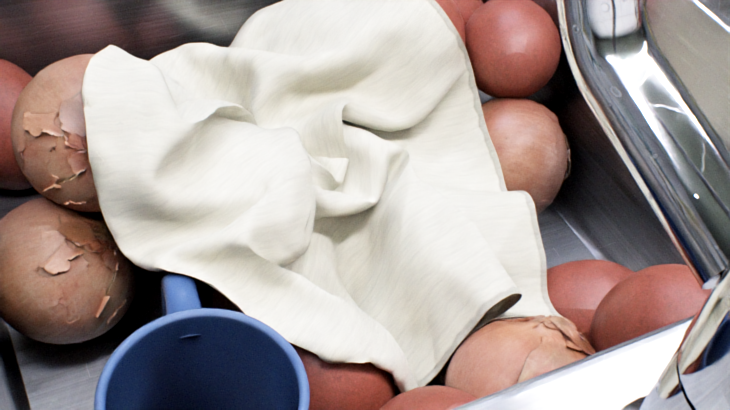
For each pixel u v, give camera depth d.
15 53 0.539
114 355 0.362
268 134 0.453
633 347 0.303
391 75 0.520
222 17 0.588
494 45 0.524
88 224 0.442
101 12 0.547
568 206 0.582
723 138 0.464
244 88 0.519
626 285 0.419
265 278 0.418
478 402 0.283
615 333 0.413
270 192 0.423
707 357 0.219
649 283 0.409
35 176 0.423
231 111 0.462
